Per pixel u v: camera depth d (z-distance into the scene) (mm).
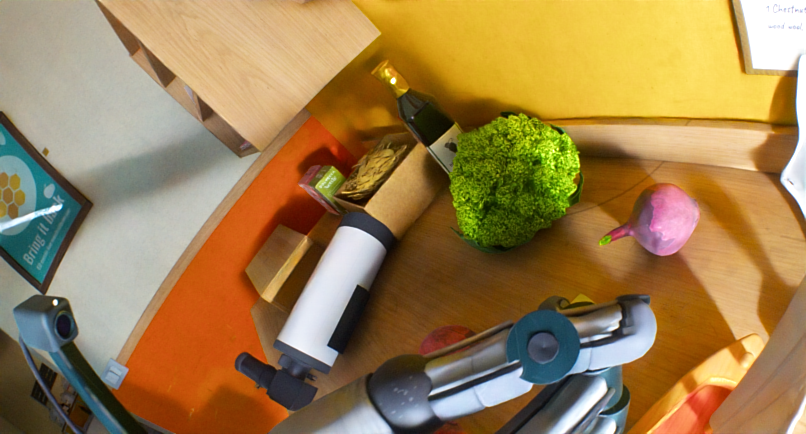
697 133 259
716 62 195
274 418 1214
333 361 494
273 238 836
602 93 344
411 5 423
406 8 435
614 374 69
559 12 292
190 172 942
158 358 954
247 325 1112
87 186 769
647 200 251
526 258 404
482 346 72
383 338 484
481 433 292
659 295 253
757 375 55
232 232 1042
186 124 908
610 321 62
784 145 168
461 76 501
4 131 556
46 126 654
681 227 227
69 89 676
